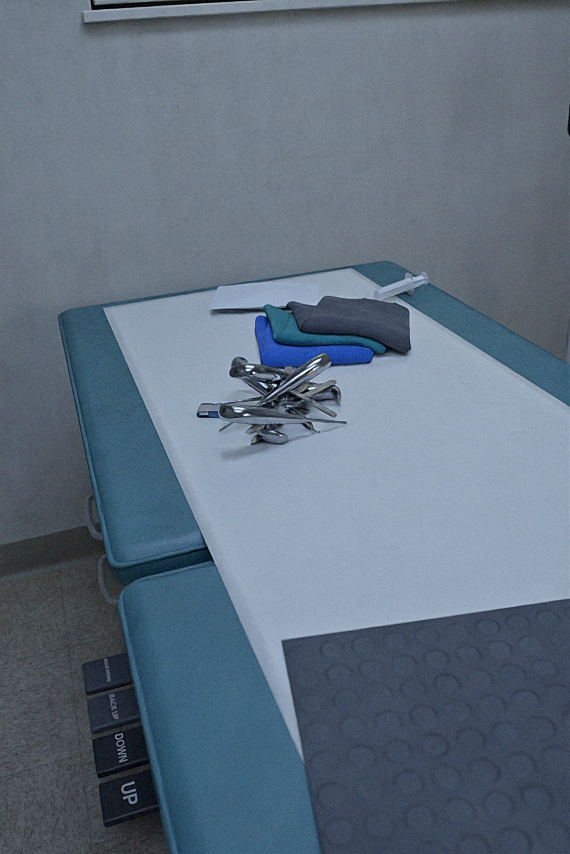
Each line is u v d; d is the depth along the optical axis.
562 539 0.738
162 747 0.556
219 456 0.914
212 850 0.480
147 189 1.647
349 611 0.666
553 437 0.911
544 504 0.791
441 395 1.025
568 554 0.717
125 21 1.495
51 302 1.687
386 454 0.897
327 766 0.526
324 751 0.537
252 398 1.019
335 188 1.779
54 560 1.970
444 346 1.171
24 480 1.851
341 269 1.551
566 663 0.595
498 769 0.516
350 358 1.118
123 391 1.092
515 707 0.561
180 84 1.577
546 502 0.794
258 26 1.575
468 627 0.636
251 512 0.807
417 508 0.797
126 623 0.680
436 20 1.683
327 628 0.649
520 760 0.521
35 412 1.785
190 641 0.645
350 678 0.595
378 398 1.027
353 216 1.823
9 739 1.501
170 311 1.381
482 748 0.531
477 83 1.776
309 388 1.018
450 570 0.707
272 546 0.754
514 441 0.907
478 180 1.885
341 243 1.844
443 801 0.497
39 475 1.858
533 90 1.827
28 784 1.408
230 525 0.789
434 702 0.569
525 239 2.002
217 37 1.560
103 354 1.219
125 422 1.007
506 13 1.725
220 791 0.517
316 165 1.741
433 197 1.867
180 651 0.635
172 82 1.570
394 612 0.662
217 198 1.703
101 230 1.654
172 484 0.865
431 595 0.678
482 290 2.028
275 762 0.535
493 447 0.898
